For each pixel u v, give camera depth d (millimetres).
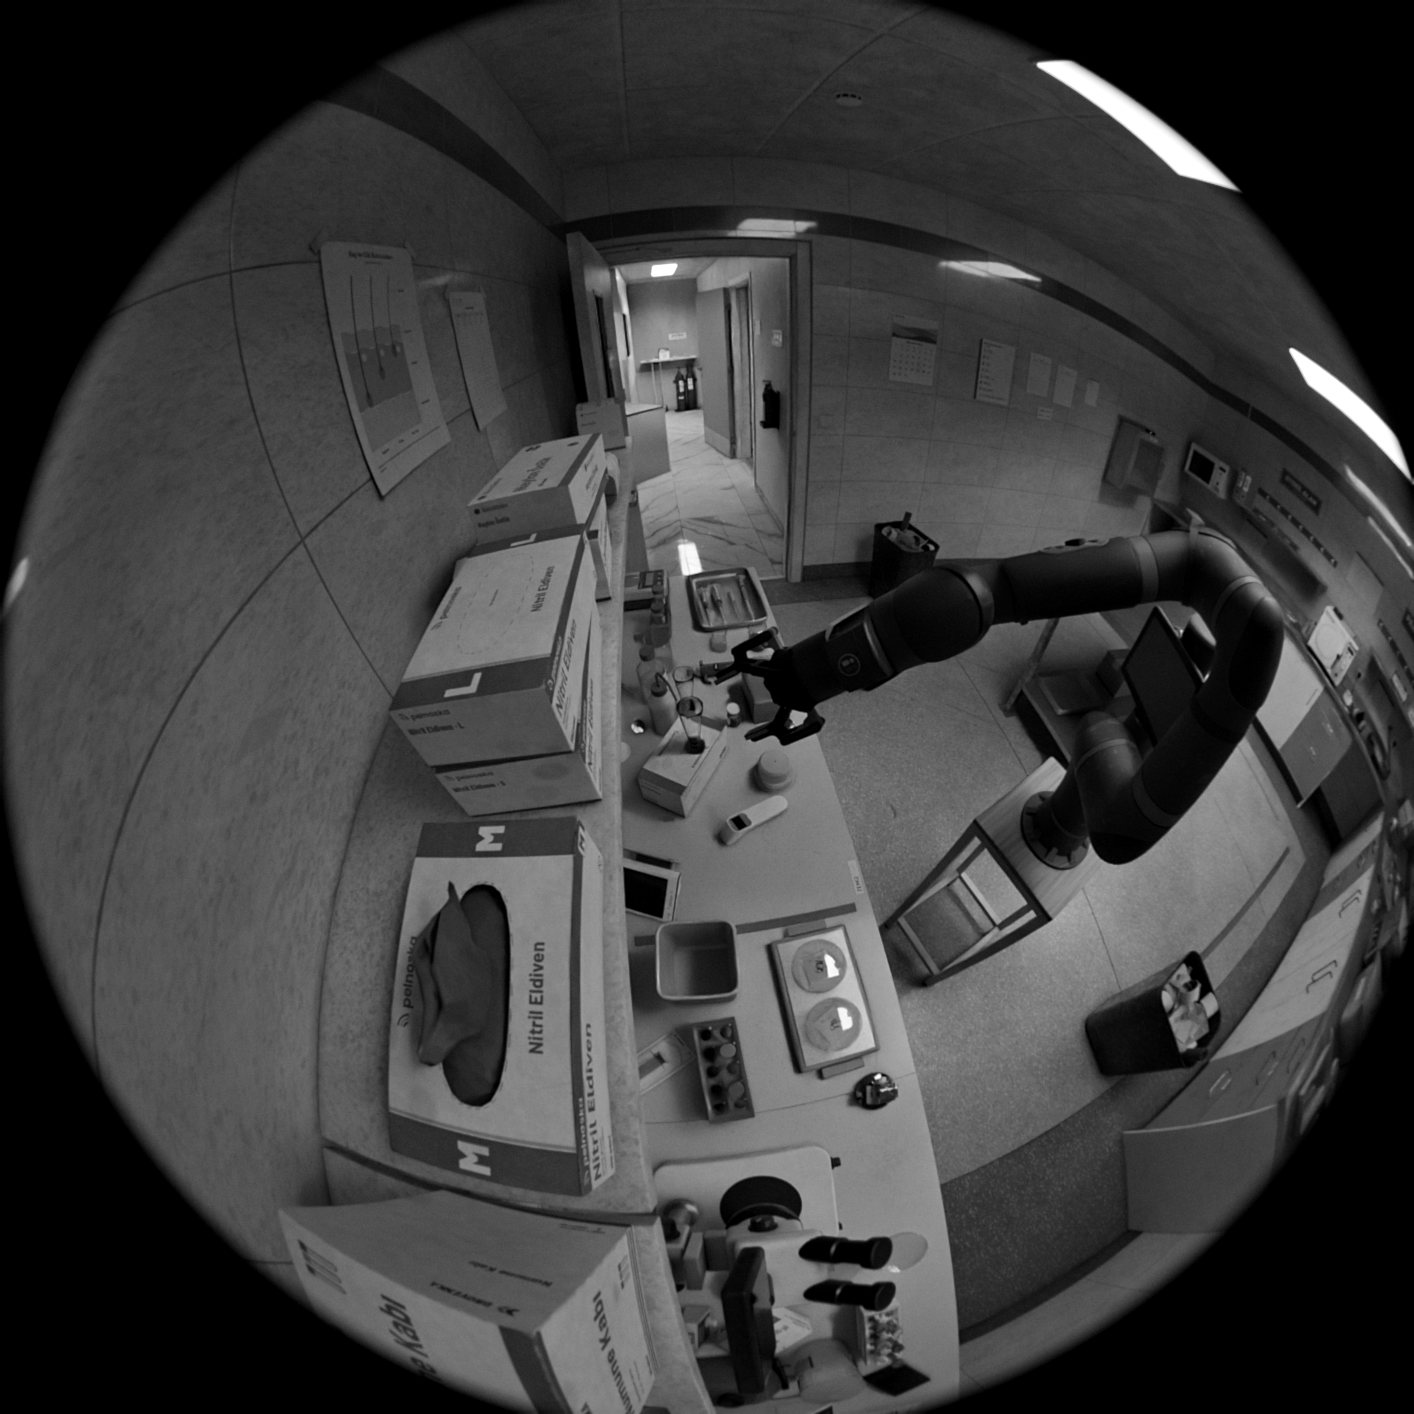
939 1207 348
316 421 267
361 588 385
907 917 1537
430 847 255
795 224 1365
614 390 1581
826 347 1909
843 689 502
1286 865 1100
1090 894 1453
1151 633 553
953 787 1906
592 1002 227
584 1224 134
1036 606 470
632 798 931
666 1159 466
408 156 170
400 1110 137
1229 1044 597
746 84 402
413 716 257
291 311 167
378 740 403
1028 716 2150
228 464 166
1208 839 1446
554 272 1156
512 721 273
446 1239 74
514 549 383
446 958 173
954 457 2434
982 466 2481
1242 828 1405
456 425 599
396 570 456
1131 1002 874
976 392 2088
